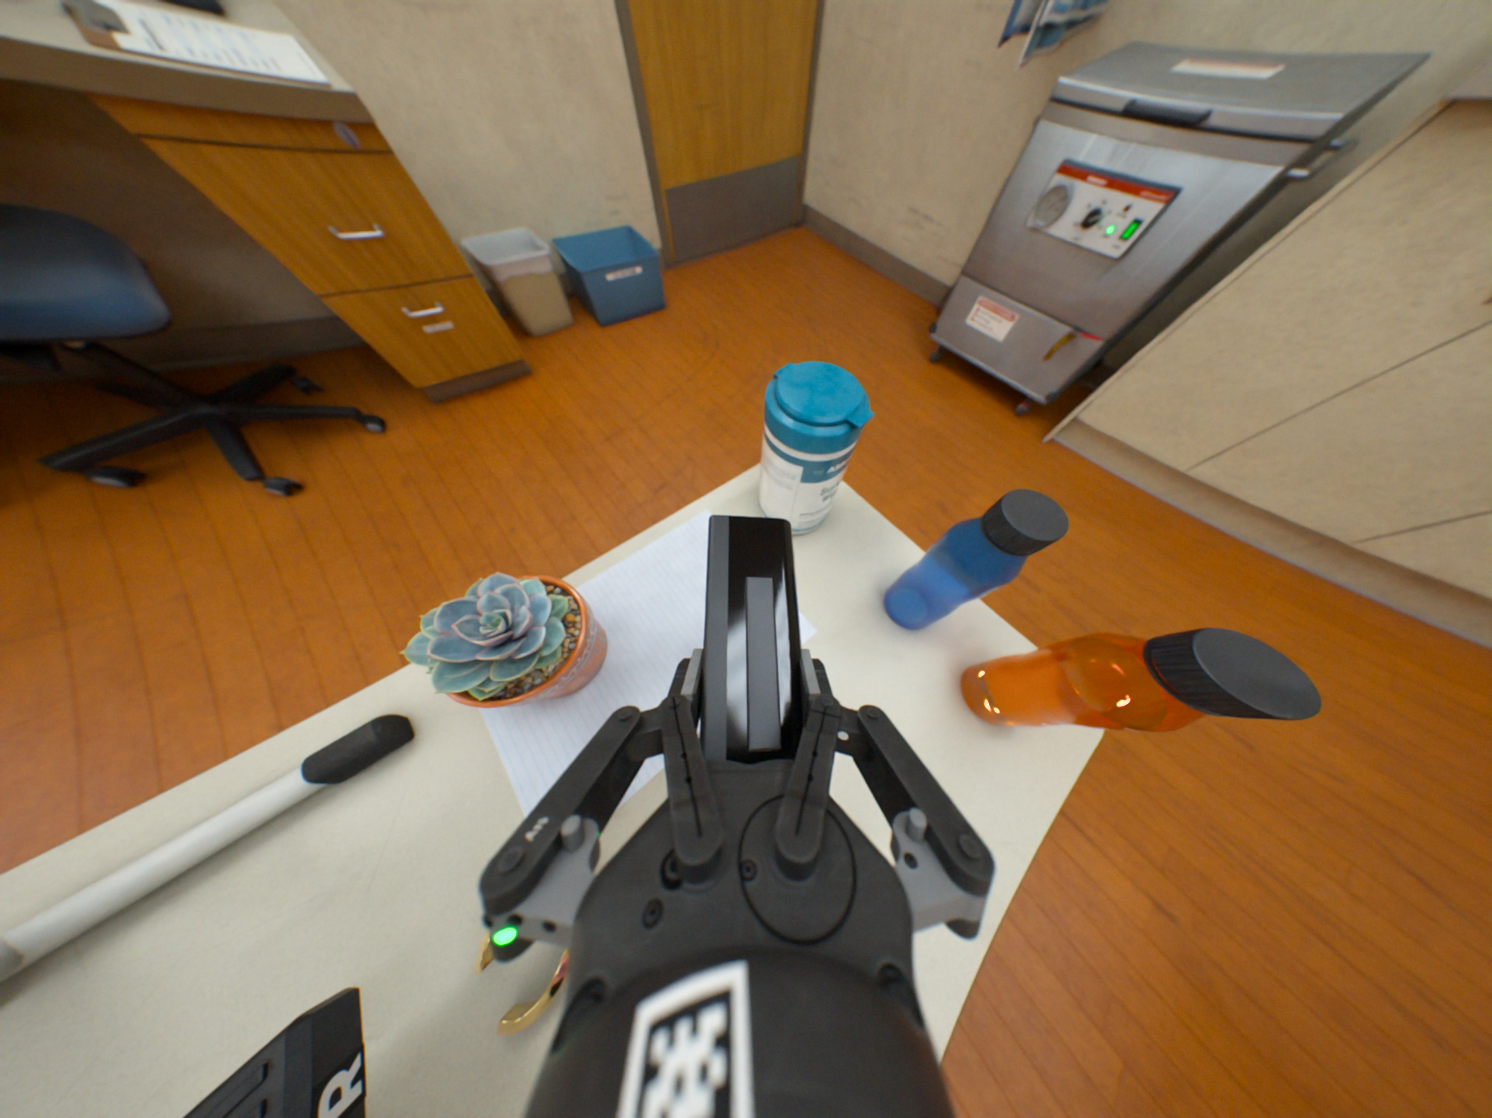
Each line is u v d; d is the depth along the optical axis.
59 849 0.321
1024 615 1.256
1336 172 1.323
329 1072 0.209
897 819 0.111
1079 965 0.863
